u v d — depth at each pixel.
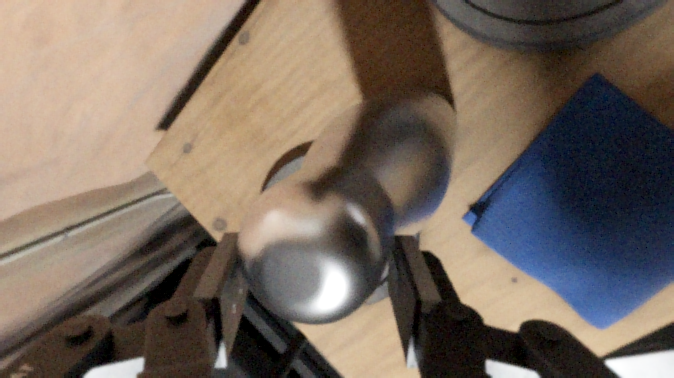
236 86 0.384
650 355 0.529
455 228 0.358
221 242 0.122
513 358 0.088
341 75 0.351
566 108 0.303
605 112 0.294
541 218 0.329
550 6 0.266
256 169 0.403
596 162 0.305
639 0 0.248
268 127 0.386
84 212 0.520
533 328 0.089
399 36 0.327
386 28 0.329
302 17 0.347
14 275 0.505
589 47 0.290
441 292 0.109
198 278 0.112
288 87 0.369
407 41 0.327
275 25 0.356
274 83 0.372
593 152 0.304
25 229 0.455
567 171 0.313
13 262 0.511
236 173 0.411
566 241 0.325
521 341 0.087
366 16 0.331
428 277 0.108
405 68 0.333
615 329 0.340
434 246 0.368
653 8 0.260
